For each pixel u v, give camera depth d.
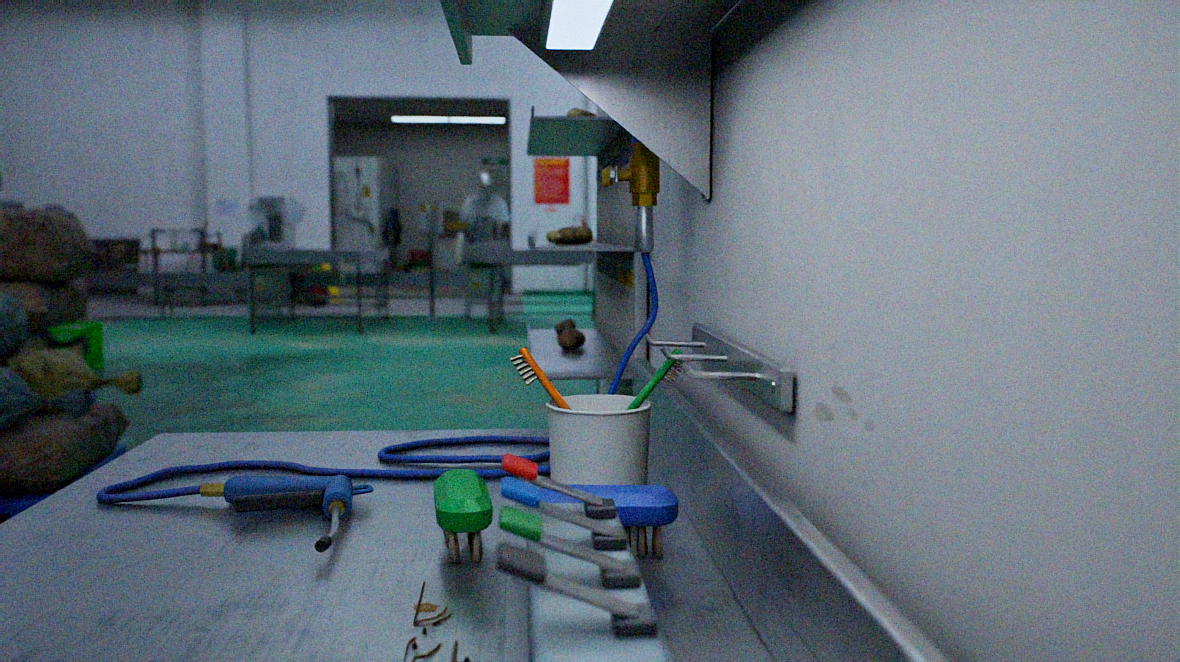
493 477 1.050
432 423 5.968
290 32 17.269
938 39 0.472
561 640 0.476
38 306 5.101
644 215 1.142
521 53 17.580
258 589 0.724
